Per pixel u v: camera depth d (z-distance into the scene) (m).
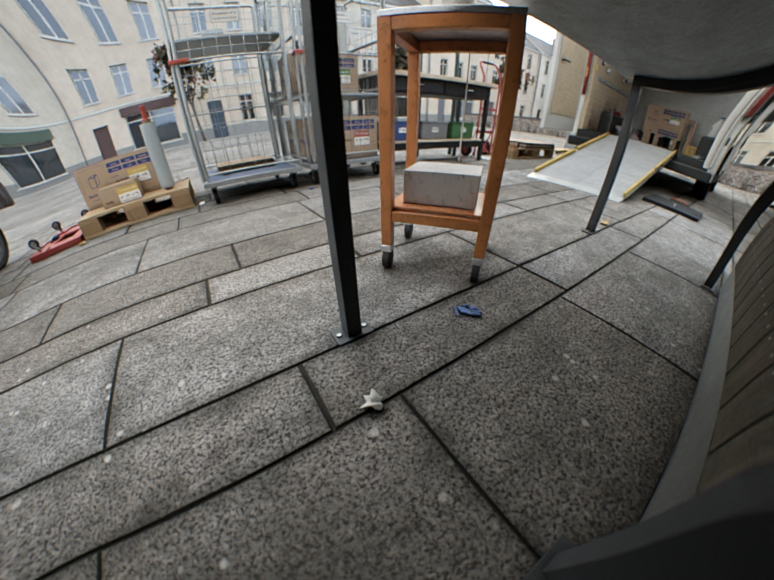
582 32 0.516
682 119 2.666
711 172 1.986
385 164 0.717
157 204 1.944
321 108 0.351
